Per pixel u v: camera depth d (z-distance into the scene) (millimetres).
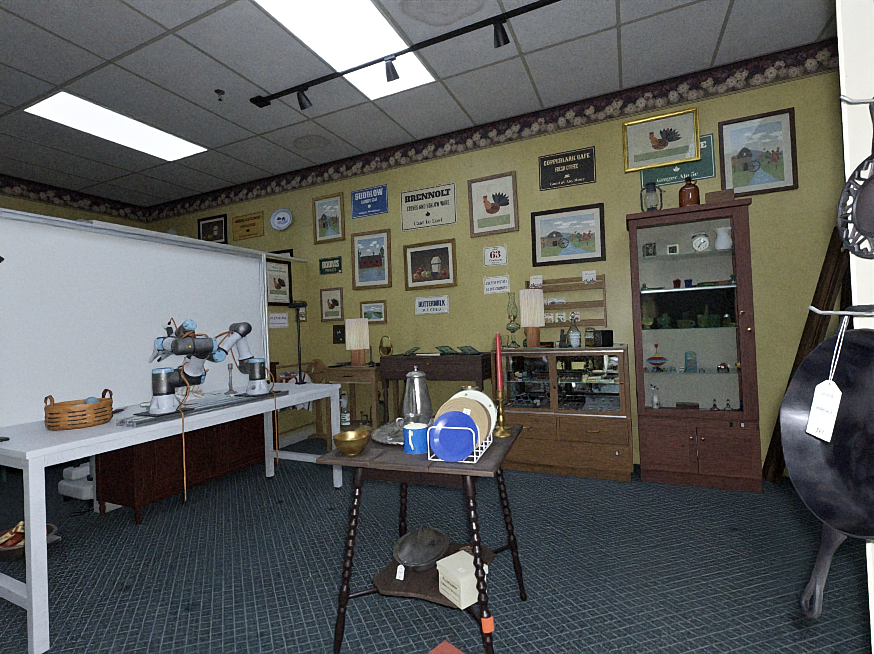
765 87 3007
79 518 2752
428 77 3099
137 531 2530
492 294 3838
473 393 1555
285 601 1809
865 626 1528
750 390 2712
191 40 2630
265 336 3377
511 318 3599
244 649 1542
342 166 4510
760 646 1456
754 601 1686
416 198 4148
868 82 583
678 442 2876
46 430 1879
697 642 1486
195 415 2092
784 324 2968
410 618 1670
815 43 2891
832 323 2862
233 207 5181
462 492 2918
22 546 2182
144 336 2591
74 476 3038
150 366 2615
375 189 4340
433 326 4081
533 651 1476
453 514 2582
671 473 2915
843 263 2657
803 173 2922
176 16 2429
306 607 1764
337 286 4545
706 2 2492
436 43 2753
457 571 1370
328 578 1965
